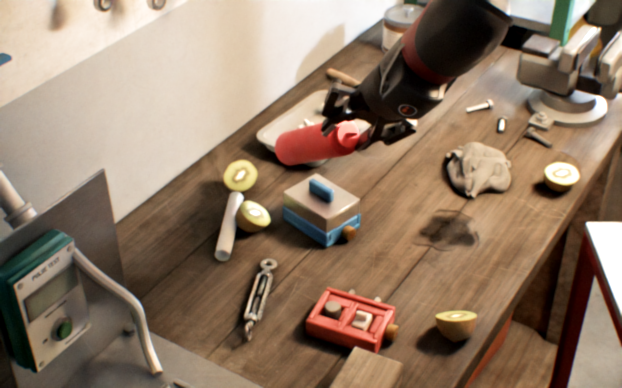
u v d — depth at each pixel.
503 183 1.512
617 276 1.343
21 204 1.065
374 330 1.226
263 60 1.693
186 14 1.447
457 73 1.061
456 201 1.499
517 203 1.494
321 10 1.823
